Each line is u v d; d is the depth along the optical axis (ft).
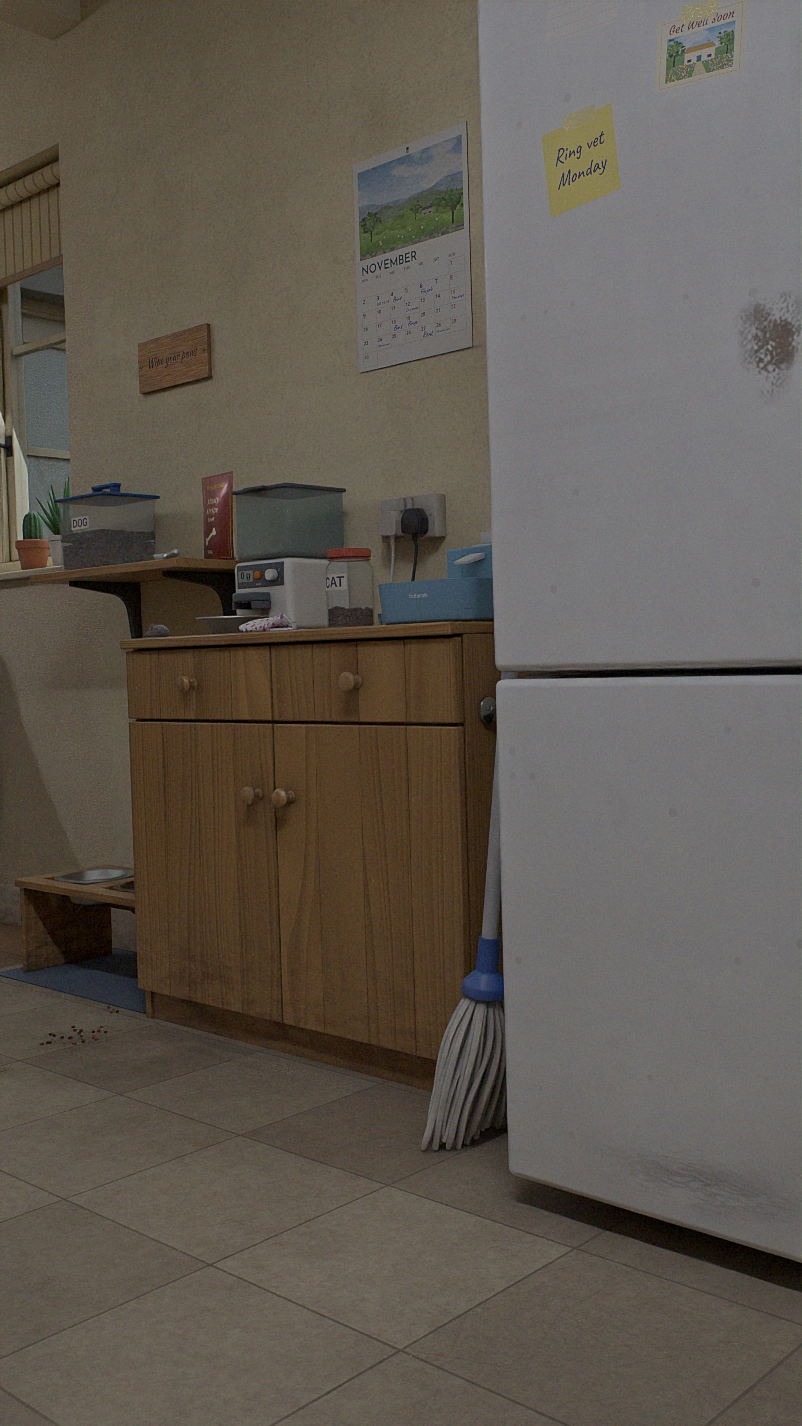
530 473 5.388
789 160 4.581
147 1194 5.887
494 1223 5.479
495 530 5.522
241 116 9.692
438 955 6.969
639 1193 5.187
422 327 8.591
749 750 4.783
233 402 9.894
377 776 7.211
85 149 11.009
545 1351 4.461
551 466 5.316
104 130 10.820
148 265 10.509
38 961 10.302
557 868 5.385
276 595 8.645
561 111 5.207
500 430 5.481
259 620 8.073
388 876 7.189
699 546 4.883
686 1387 4.217
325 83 9.100
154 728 8.537
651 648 5.040
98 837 11.325
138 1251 5.316
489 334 5.498
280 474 9.582
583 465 5.212
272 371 9.590
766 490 4.694
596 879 5.258
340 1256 5.217
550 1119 5.466
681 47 4.839
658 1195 5.129
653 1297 4.811
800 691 4.641
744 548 4.761
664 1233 5.337
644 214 4.977
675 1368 4.331
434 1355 4.456
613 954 5.220
